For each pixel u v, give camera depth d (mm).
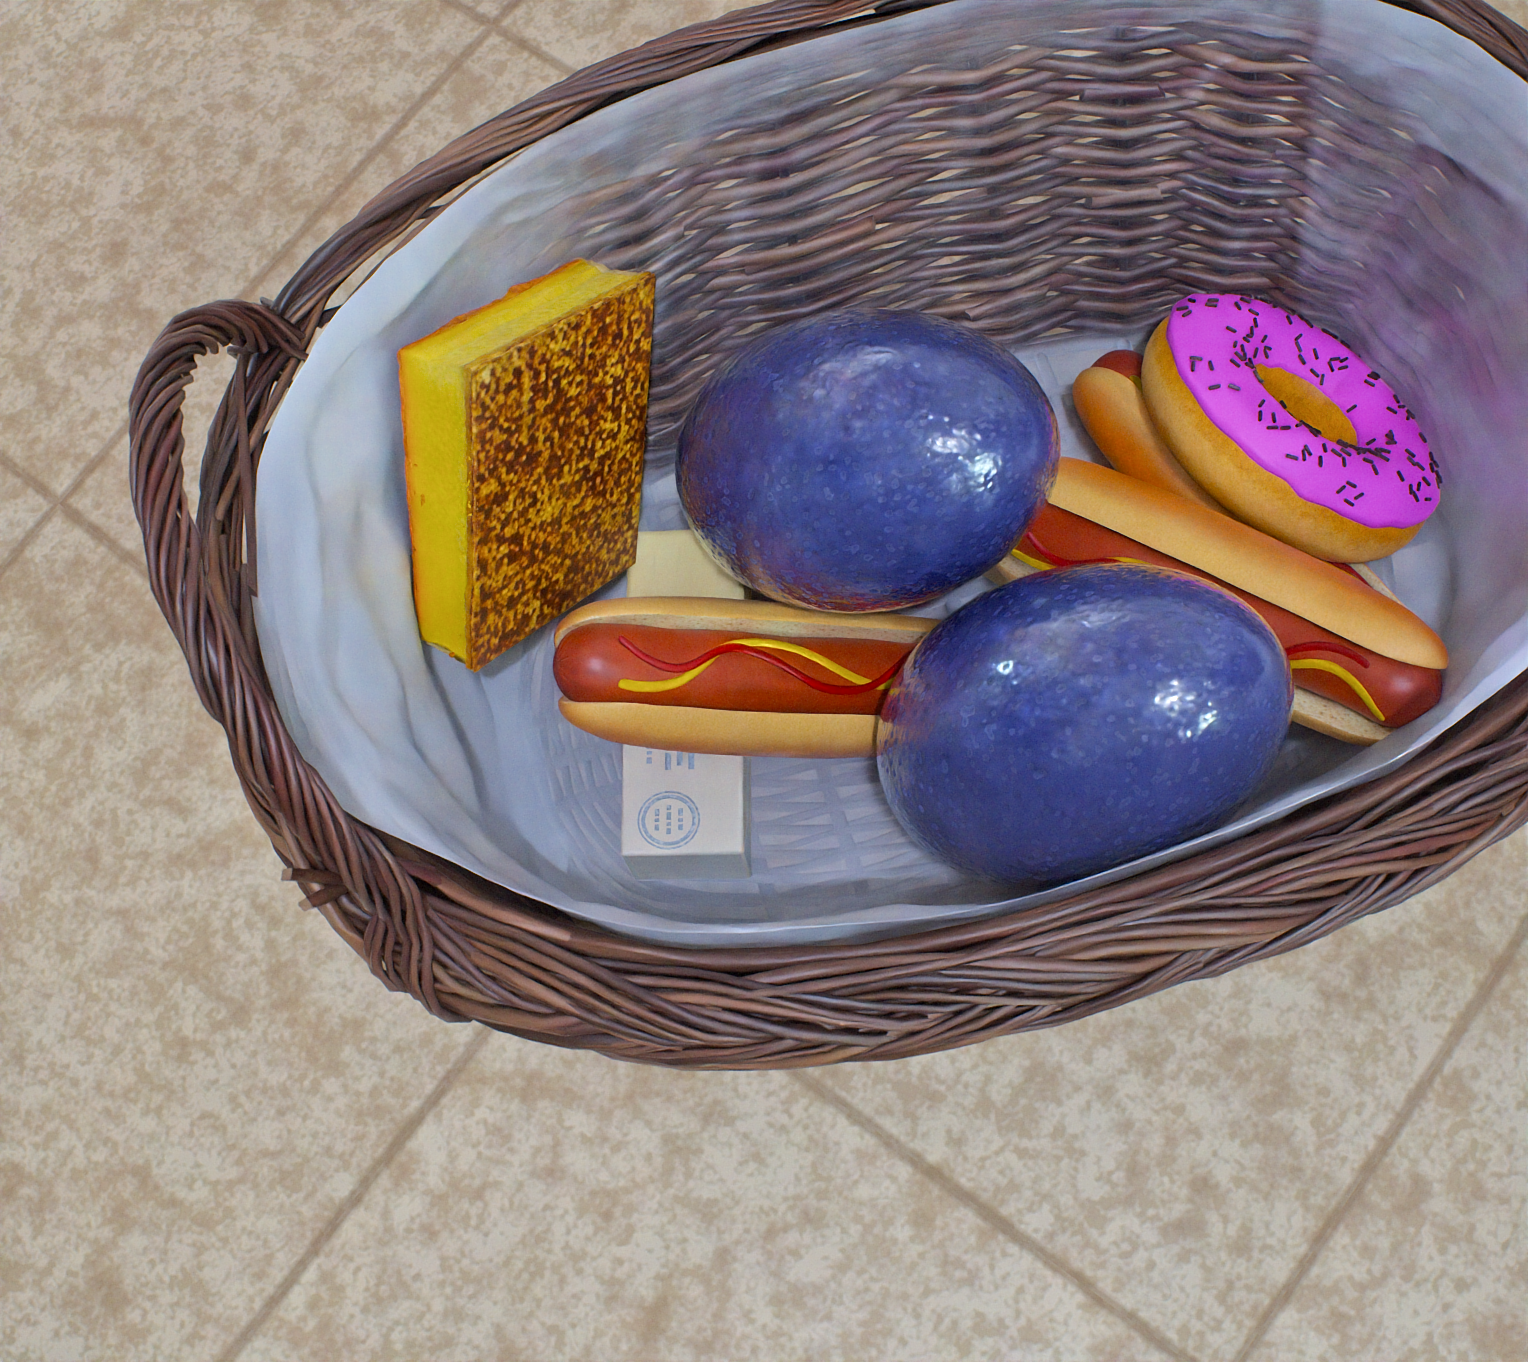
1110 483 606
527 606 612
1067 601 548
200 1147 655
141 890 685
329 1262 640
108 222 776
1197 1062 639
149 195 778
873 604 596
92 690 711
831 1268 627
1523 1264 610
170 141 786
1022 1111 639
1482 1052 633
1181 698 526
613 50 783
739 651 608
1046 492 572
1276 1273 616
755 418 580
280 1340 633
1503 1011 636
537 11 792
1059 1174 631
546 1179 643
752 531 588
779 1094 647
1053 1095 640
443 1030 662
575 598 633
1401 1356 604
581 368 583
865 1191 634
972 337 573
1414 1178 622
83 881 688
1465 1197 618
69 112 795
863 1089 645
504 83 782
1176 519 594
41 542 732
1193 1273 618
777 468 574
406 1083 657
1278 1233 620
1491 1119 625
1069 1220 626
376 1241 641
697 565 654
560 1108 650
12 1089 666
